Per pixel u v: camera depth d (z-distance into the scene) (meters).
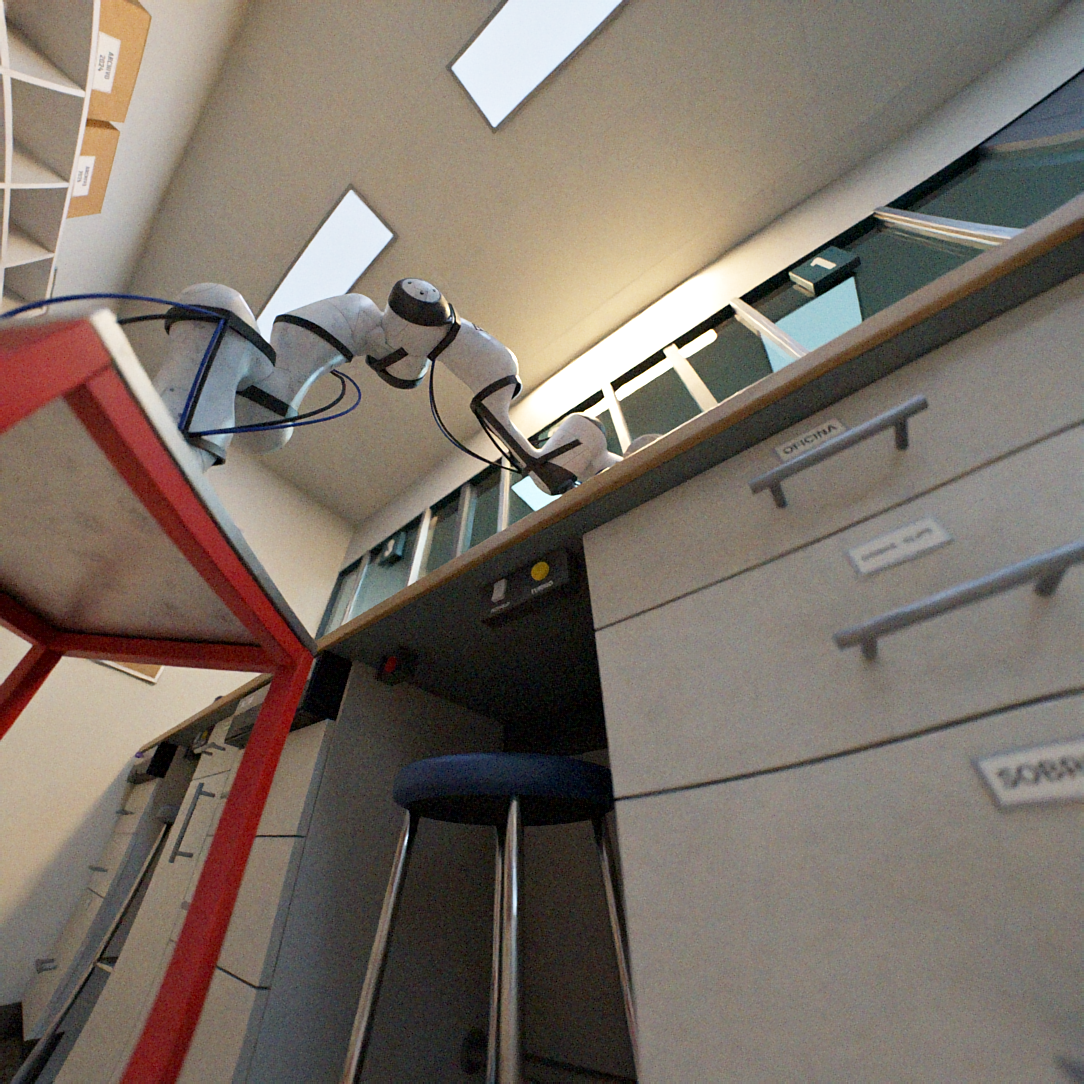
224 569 0.306
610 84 1.336
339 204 1.641
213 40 1.155
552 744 0.914
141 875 1.019
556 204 1.663
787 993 0.182
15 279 1.000
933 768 0.195
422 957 0.608
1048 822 0.156
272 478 2.731
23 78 0.650
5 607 0.374
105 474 0.258
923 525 0.262
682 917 0.236
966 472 0.260
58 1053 0.854
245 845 0.315
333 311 0.622
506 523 1.725
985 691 0.196
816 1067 0.161
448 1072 0.541
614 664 0.381
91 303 1.655
